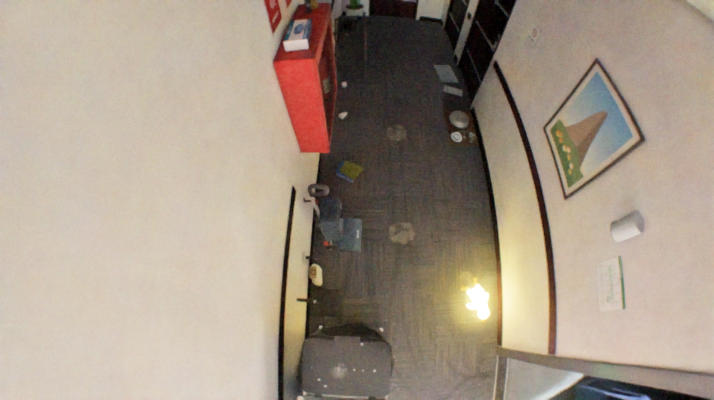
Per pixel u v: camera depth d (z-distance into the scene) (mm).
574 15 1005
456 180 2830
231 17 672
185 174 596
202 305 659
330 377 1243
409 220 2663
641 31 558
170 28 408
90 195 280
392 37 3833
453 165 2900
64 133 208
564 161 1442
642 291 688
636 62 654
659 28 455
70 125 218
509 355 1874
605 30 794
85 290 251
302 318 2088
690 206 463
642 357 572
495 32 2254
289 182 1688
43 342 146
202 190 688
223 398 664
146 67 374
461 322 2274
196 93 594
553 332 1363
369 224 2650
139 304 393
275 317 1373
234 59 773
